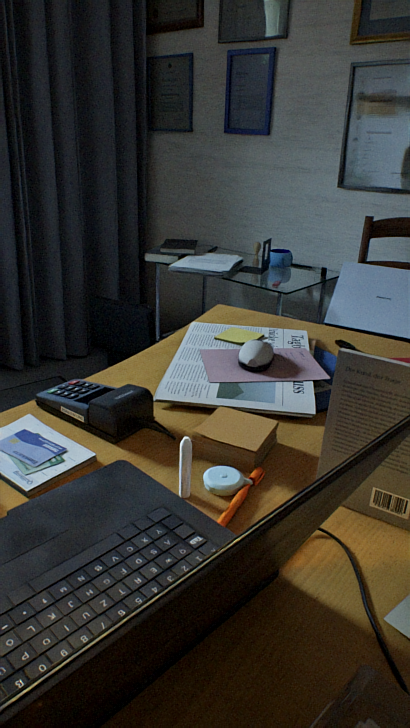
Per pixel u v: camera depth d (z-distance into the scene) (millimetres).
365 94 1996
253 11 2201
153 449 733
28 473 652
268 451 731
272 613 488
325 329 1229
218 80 2408
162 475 678
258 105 2301
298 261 2392
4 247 2452
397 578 533
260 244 2269
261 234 2482
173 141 2674
